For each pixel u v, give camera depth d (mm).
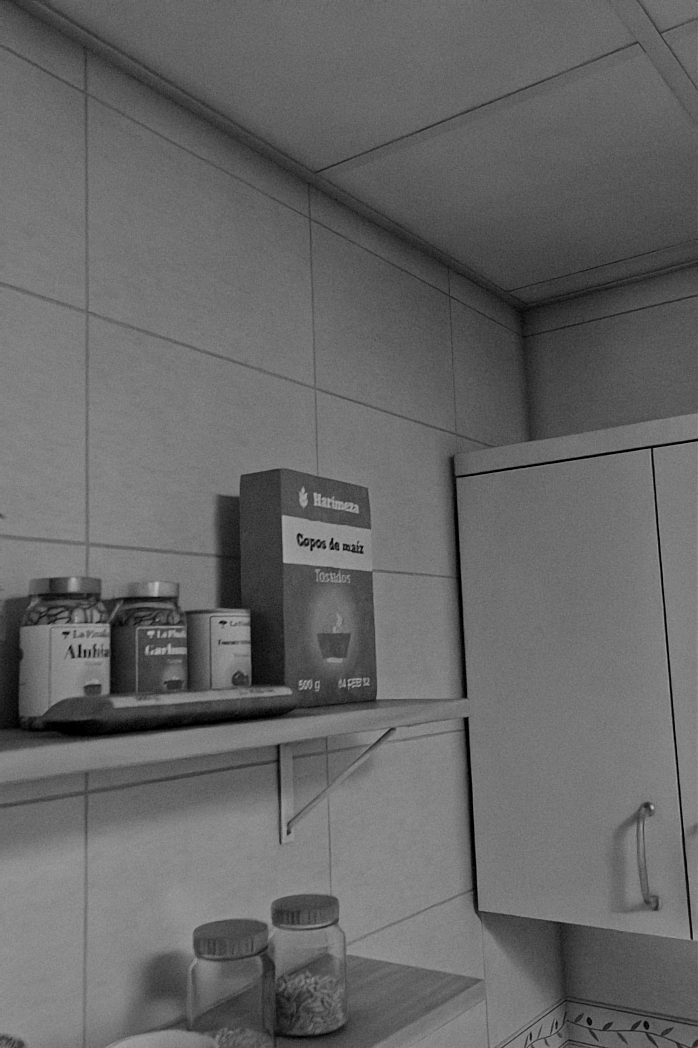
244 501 1130
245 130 1274
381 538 1469
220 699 860
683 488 1425
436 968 1465
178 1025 1032
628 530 1468
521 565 1565
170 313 1154
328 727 953
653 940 1717
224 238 1248
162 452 1119
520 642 1554
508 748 1551
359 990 1118
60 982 937
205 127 1242
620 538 1474
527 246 1672
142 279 1123
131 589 957
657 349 1805
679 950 1690
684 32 1107
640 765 1427
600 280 1839
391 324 1558
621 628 1461
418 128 1288
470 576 1618
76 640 867
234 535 1203
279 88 1188
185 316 1174
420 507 1570
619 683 1455
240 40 1095
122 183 1114
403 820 1436
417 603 1532
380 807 1392
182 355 1163
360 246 1510
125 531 1061
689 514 1417
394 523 1502
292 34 1088
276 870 1201
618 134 1322
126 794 1025
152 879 1041
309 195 1413
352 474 1424
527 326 1965
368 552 1240
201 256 1209
